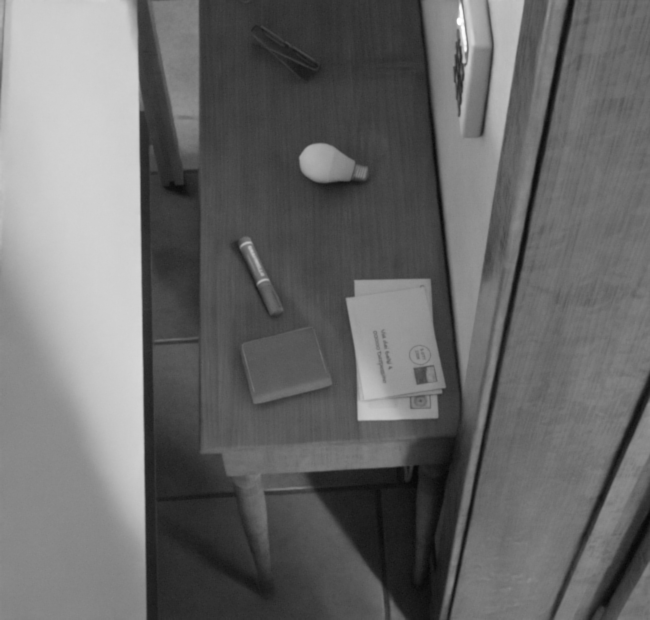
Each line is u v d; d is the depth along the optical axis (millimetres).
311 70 2224
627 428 1686
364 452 2002
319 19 2277
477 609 2307
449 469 2214
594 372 1541
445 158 2026
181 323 2908
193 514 2700
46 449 1123
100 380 1454
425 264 2050
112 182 1683
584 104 1106
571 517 1949
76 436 1274
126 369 1677
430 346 1975
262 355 1947
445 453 2028
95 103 1584
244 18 2273
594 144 1155
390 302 2009
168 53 3264
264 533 2300
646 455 1735
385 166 2135
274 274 2033
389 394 1935
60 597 1134
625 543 2066
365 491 2735
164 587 2626
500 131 1427
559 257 1314
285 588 2632
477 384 1608
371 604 2622
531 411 1620
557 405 1611
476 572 2133
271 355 1947
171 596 2618
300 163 2089
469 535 1982
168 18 3317
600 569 2168
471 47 1442
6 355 998
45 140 1232
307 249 2056
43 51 1259
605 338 1470
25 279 1091
